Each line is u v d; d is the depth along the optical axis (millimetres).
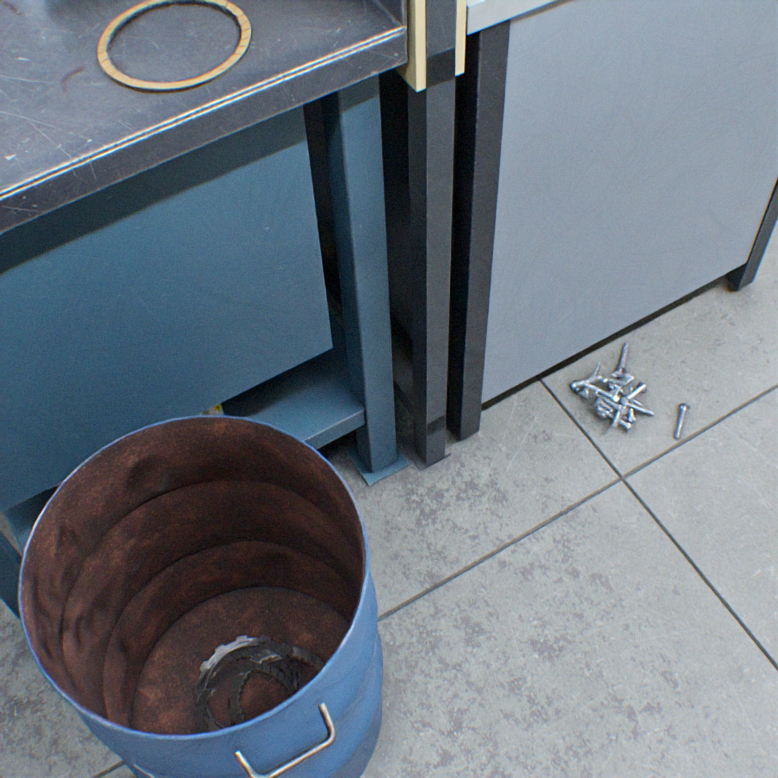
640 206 1501
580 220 1441
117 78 964
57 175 912
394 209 1562
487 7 1031
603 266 1574
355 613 1050
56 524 1152
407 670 1542
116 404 1259
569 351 1726
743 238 1767
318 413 1565
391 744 1481
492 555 1647
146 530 1335
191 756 1047
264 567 1525
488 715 1500
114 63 980
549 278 1514
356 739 1294
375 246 1278
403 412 1799
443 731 1489
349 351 1491
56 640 1158
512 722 1492
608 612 1582
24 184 900
